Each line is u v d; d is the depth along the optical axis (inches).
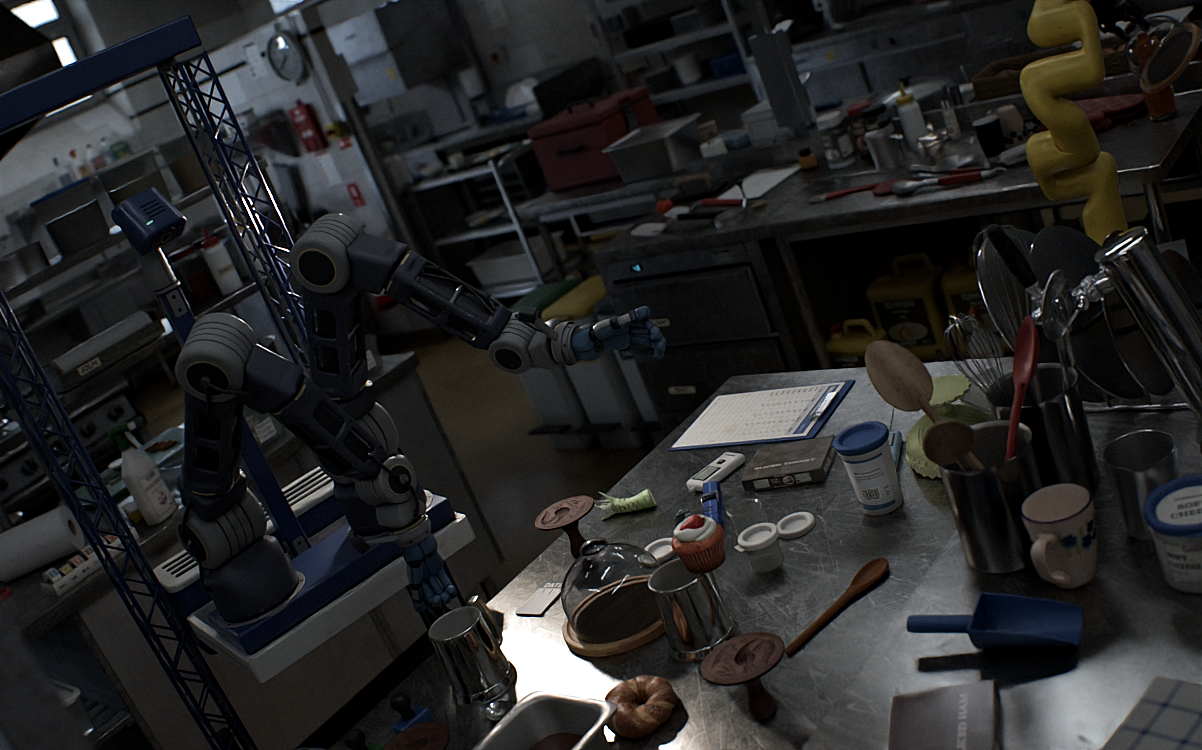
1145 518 55.13
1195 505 54.67
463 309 74.49
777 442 91.25
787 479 84.08
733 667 61.03
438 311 74.82
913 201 129.32
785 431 91.97
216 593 77.19
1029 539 61.15
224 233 145.50
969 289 147.81
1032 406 63.73
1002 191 122.38
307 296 75.65
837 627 67.00
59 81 79.95
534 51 340.43
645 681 66.68
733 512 83.83
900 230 166.50
